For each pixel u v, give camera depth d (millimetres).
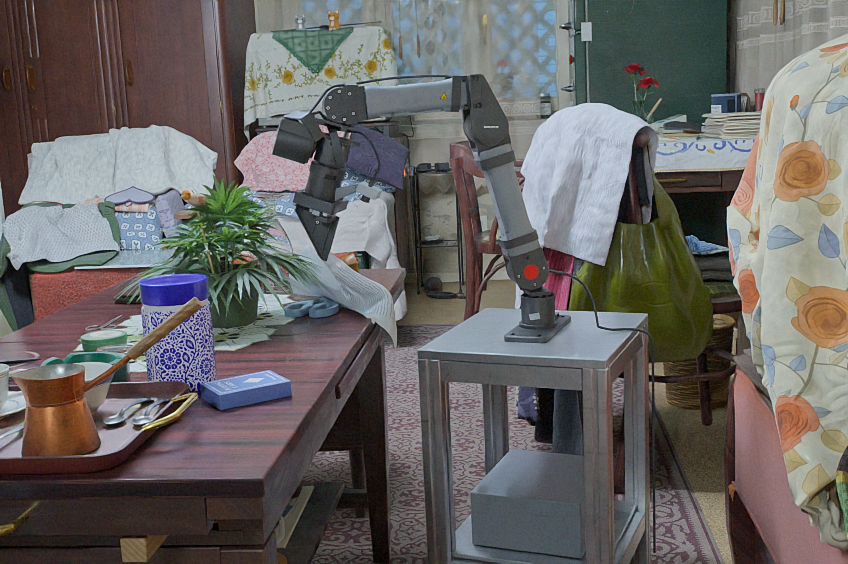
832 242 1308
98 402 1182
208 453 1052
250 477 978
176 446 1079
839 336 1259
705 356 2846
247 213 1661
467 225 3478
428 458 1776
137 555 1038
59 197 4031
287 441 1080
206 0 4674
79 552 1142
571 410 2425
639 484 1967
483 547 1829
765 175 1509
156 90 4768
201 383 1251
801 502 1175
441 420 1753
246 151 4356
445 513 1782
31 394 1034
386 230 3812
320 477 2631
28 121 4850
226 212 1642
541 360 1662
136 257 3737
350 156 4132
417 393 3345
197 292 1274
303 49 4655
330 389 1315
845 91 1314
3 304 3717
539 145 2521
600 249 2257
